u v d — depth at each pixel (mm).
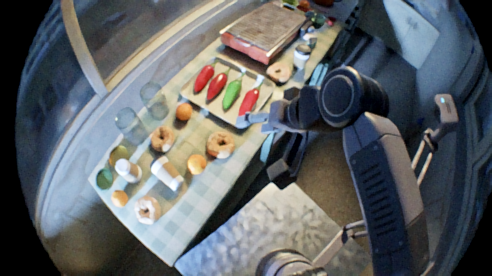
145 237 589
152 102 819
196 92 848
